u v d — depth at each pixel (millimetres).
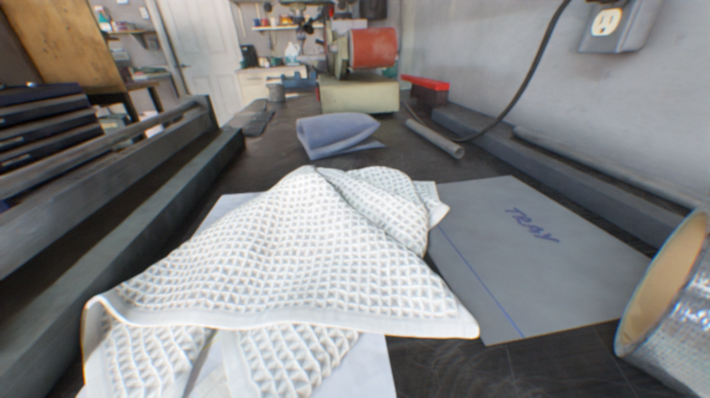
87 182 228
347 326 152
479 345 155
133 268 211
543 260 211
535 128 511
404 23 1171
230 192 343
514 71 551
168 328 166
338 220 219
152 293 190
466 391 135
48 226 193
